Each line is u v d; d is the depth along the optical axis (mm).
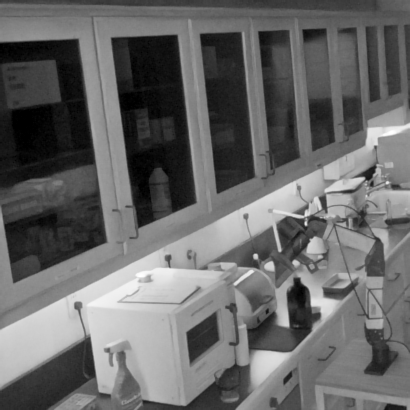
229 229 3608
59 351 2519
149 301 2390
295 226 2591
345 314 3195
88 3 2656
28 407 2360
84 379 2606
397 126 5862
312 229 2565
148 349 2349
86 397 2498
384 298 3718
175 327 2275
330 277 3412
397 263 3932
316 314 3042
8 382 2305
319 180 4678
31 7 1925
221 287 2517
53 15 2022
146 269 2979
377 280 2584
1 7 1832
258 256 3850
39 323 2433
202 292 2451
